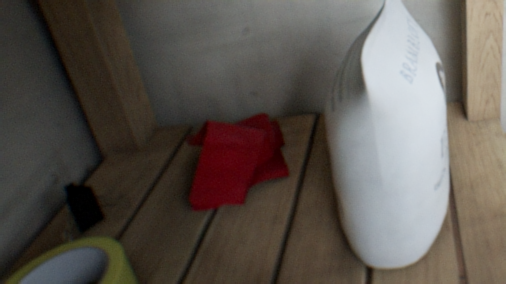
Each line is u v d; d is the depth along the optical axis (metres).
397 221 0.437
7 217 0.514
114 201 0.557
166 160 0.625
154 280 0.458
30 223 0.544
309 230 0.510
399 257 0.456
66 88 0.615
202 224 0.522
